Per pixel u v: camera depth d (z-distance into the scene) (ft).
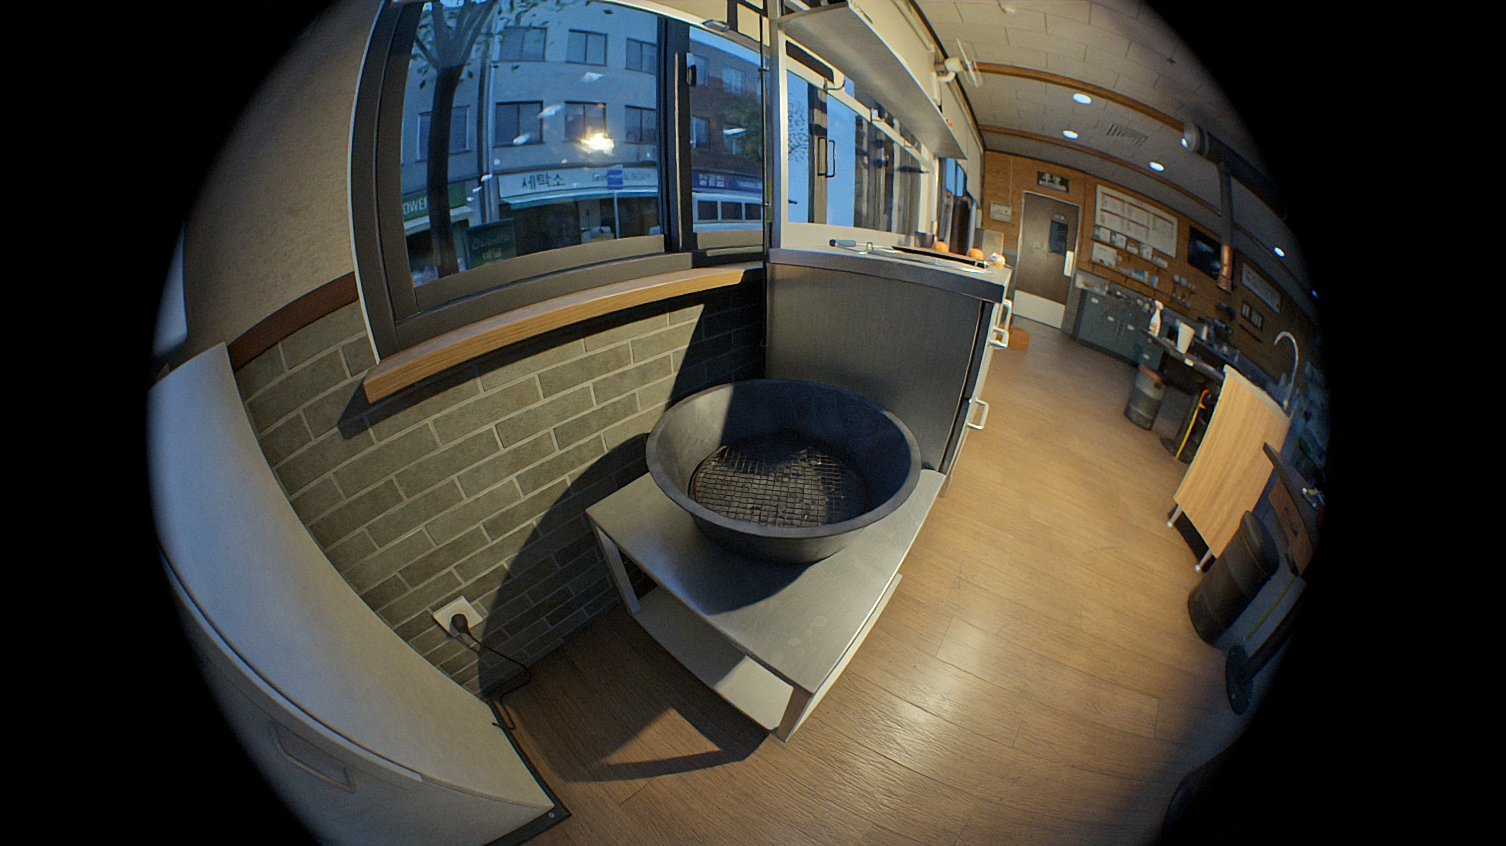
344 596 0.882
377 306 1.087
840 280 2.152
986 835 0.893
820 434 2.391
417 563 1.465
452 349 1.221
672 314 2.424
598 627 2.756
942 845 0.959
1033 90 4.710
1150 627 1.742
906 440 1.788
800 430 2.447
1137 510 3.275
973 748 1.595
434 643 1.592
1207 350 6.017
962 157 4.127
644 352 2.360
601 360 2.125
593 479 2.375
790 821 1.380
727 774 1.721
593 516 1.926
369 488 1.180
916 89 2.161
